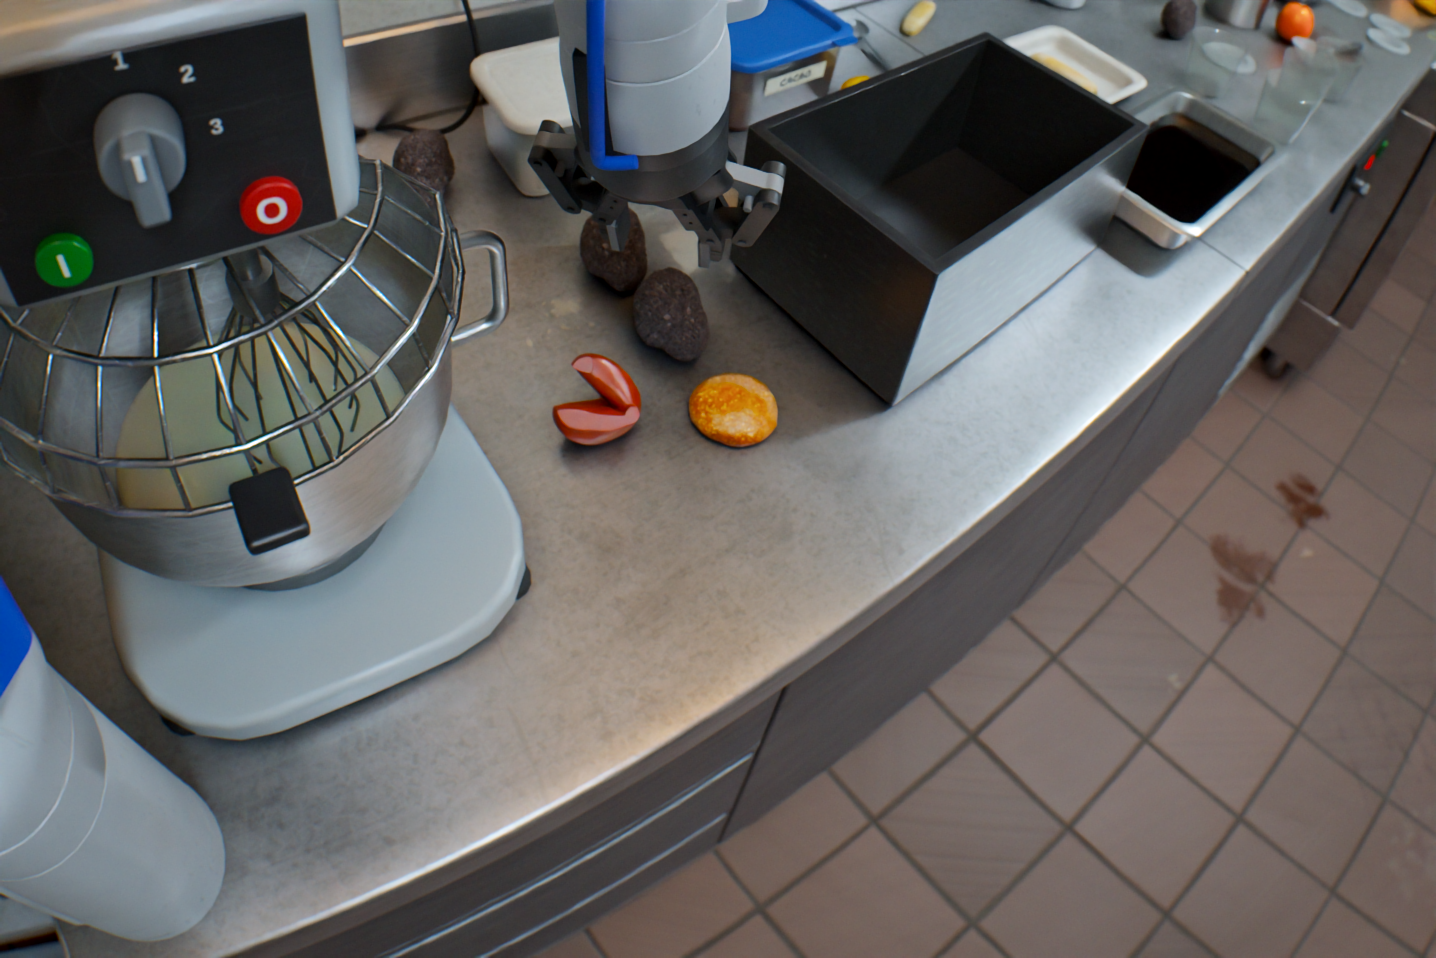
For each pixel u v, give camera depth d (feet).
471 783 1.067
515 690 1.235
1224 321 3.271
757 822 3.021
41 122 0.613
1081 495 3.010
